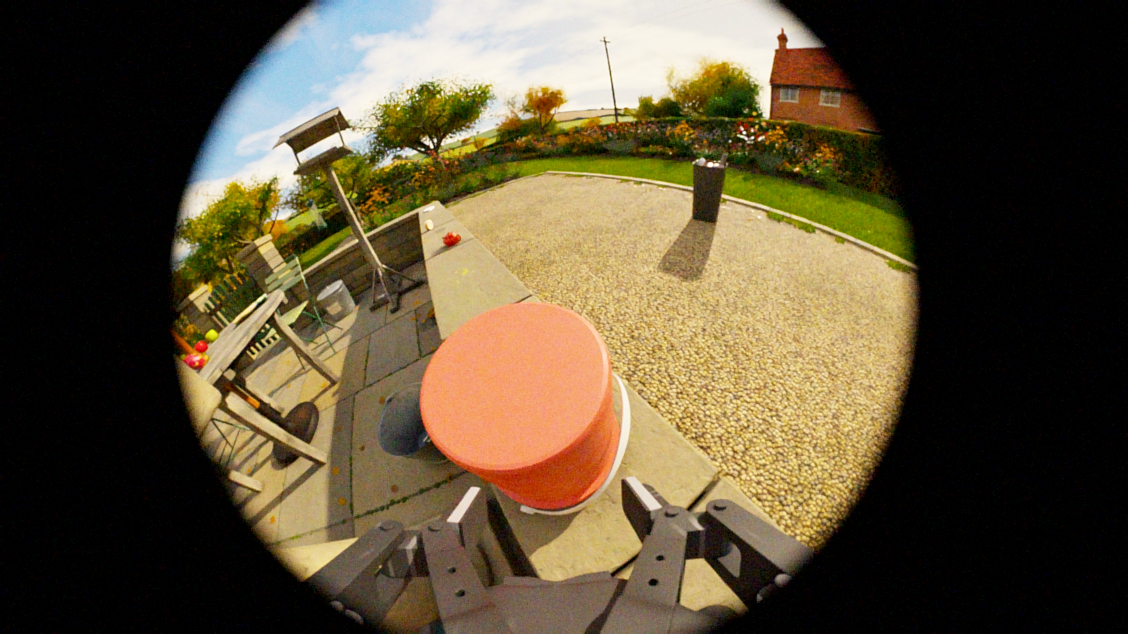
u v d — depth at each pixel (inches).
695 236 59.80
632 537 6.48
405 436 28.81
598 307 44.97
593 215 86.02
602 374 5.45
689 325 36.13
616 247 62.52
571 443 4.29
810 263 38.92
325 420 36.28
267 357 63.43
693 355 31.41
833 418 15.43
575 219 85.80
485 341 7.19
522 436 4.57
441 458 27.30
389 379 44.51
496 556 15.78
